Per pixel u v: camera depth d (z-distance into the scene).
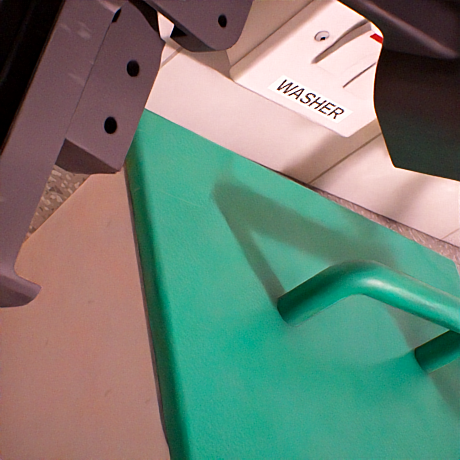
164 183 0.272
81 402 0.262
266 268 0.289
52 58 0.167
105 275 0.269
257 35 0.428
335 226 0.334
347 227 0.340
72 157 0.189
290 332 0.281
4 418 0.289
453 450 0.316
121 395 0.250
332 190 0.599
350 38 0.419
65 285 0.283
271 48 0.420
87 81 0.172
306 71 0.437
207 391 0.241
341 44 0.422
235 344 0.259
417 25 0.187
